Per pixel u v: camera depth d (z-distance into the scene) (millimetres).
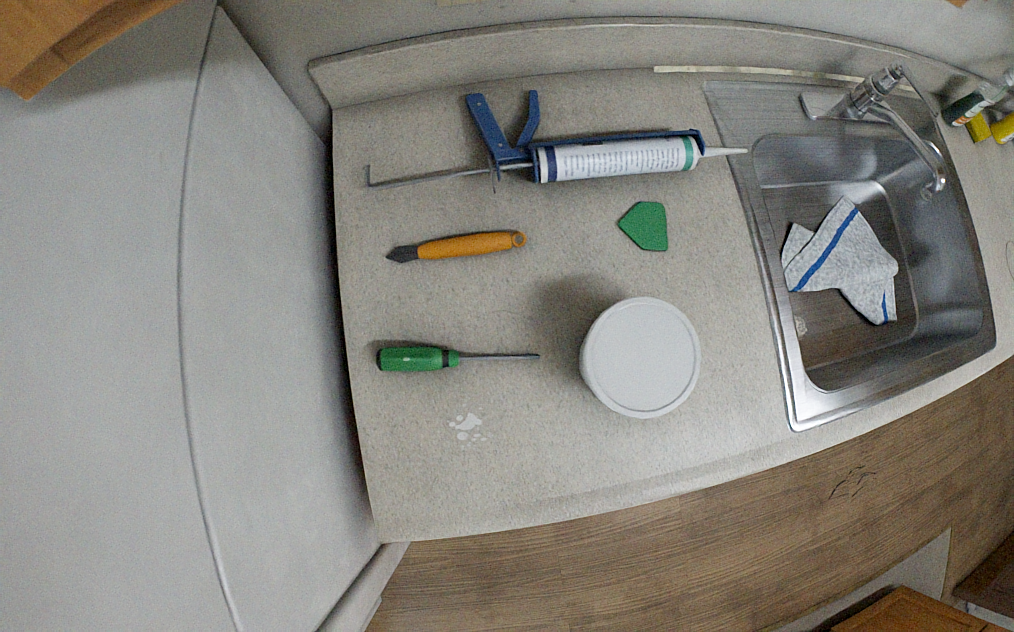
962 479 1359
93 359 177
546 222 566
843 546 1336
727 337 545
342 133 585
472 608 1316
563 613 1315
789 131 592
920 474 1373
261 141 419
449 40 498
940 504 1345
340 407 556
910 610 1010
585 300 551
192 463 250
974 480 1354
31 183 132
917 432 1402
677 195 574
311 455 441
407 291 551
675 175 578
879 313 732
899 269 760
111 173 199
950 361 538
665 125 591
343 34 466
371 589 503
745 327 547
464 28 502
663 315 449
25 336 128
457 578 1334
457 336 543
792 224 770
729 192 576
